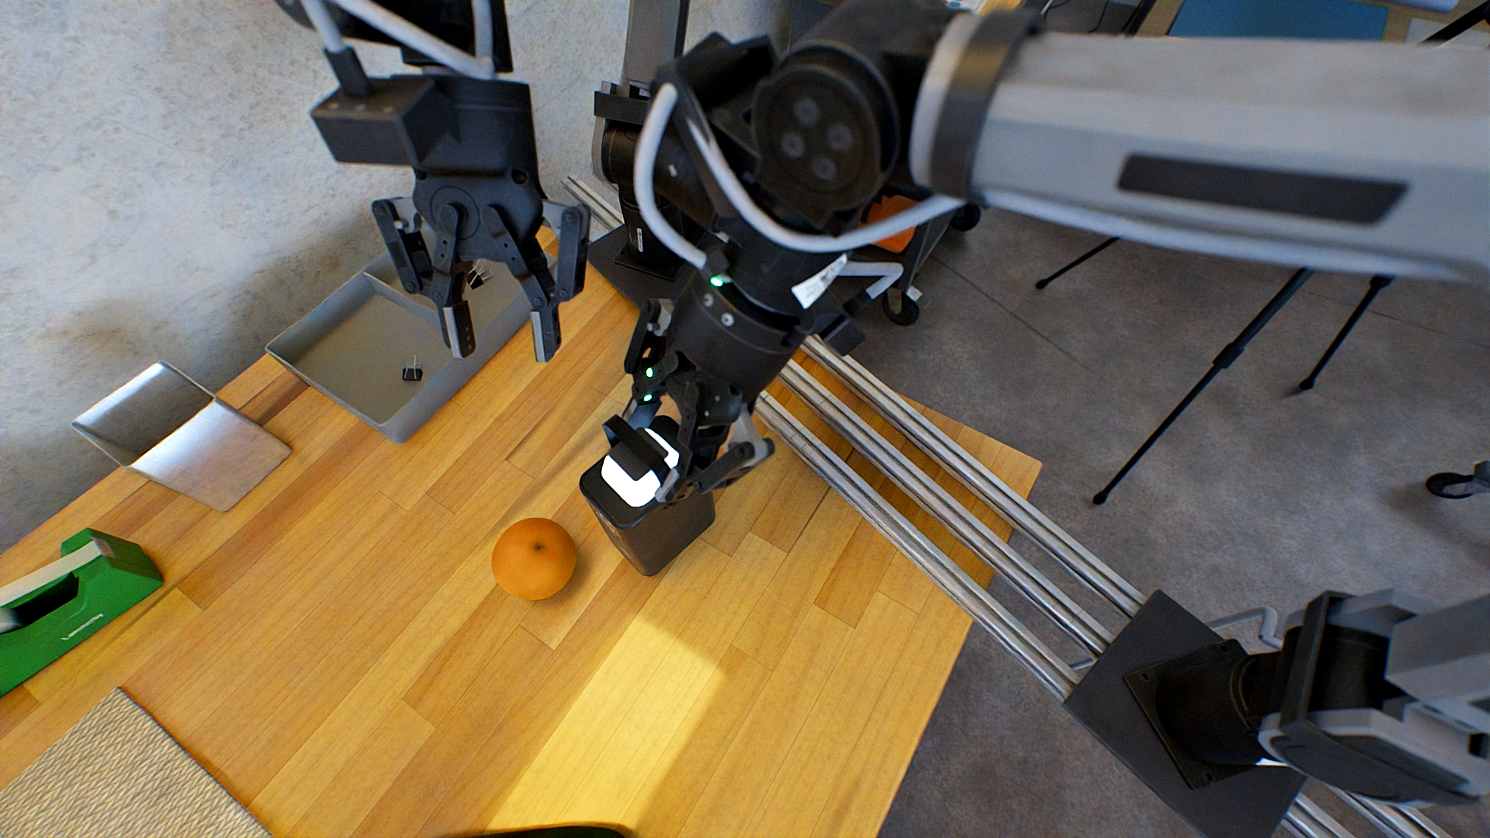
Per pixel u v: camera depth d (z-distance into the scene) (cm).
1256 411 163.3
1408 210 15.2
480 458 60.1
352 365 65.9
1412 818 42.0
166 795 46.2
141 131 56.9
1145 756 43.4
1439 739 27.8
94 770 47.3
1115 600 49.7
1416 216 15.2
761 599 52.4
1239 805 41.9
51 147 52.9
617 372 64.7
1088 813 119.7
